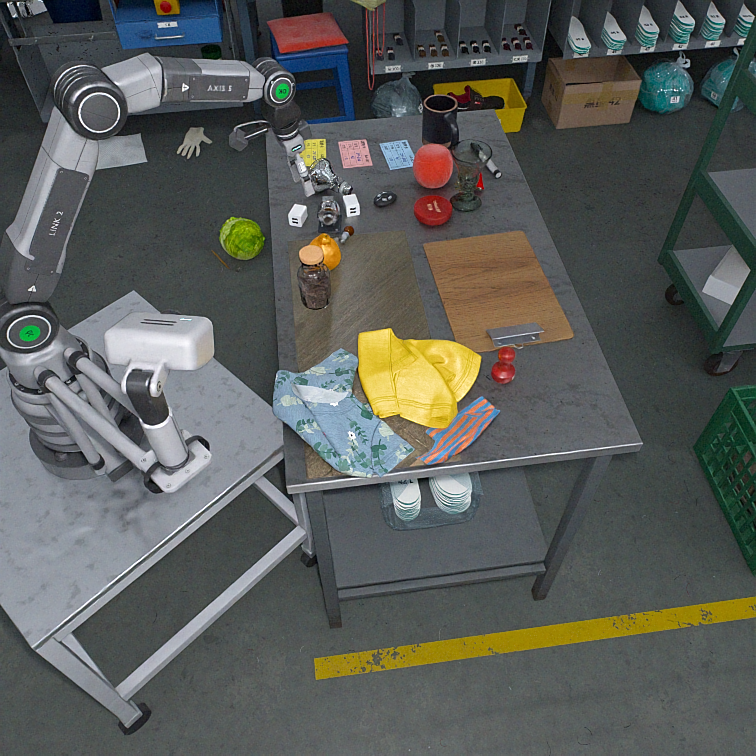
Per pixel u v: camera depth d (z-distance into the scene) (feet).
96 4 11.592
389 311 4.465
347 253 4.818
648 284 8.117
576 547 6.076
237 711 5.276
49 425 3.912
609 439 3.838
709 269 7.310
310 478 3.701
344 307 4.492
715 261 7.387
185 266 8.401
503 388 4.068
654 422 6.895
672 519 6.234
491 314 4.429
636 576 5.906
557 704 5.282
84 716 5.266
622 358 7.417
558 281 4.625
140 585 5.905
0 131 10.291
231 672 5.454
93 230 8.843
